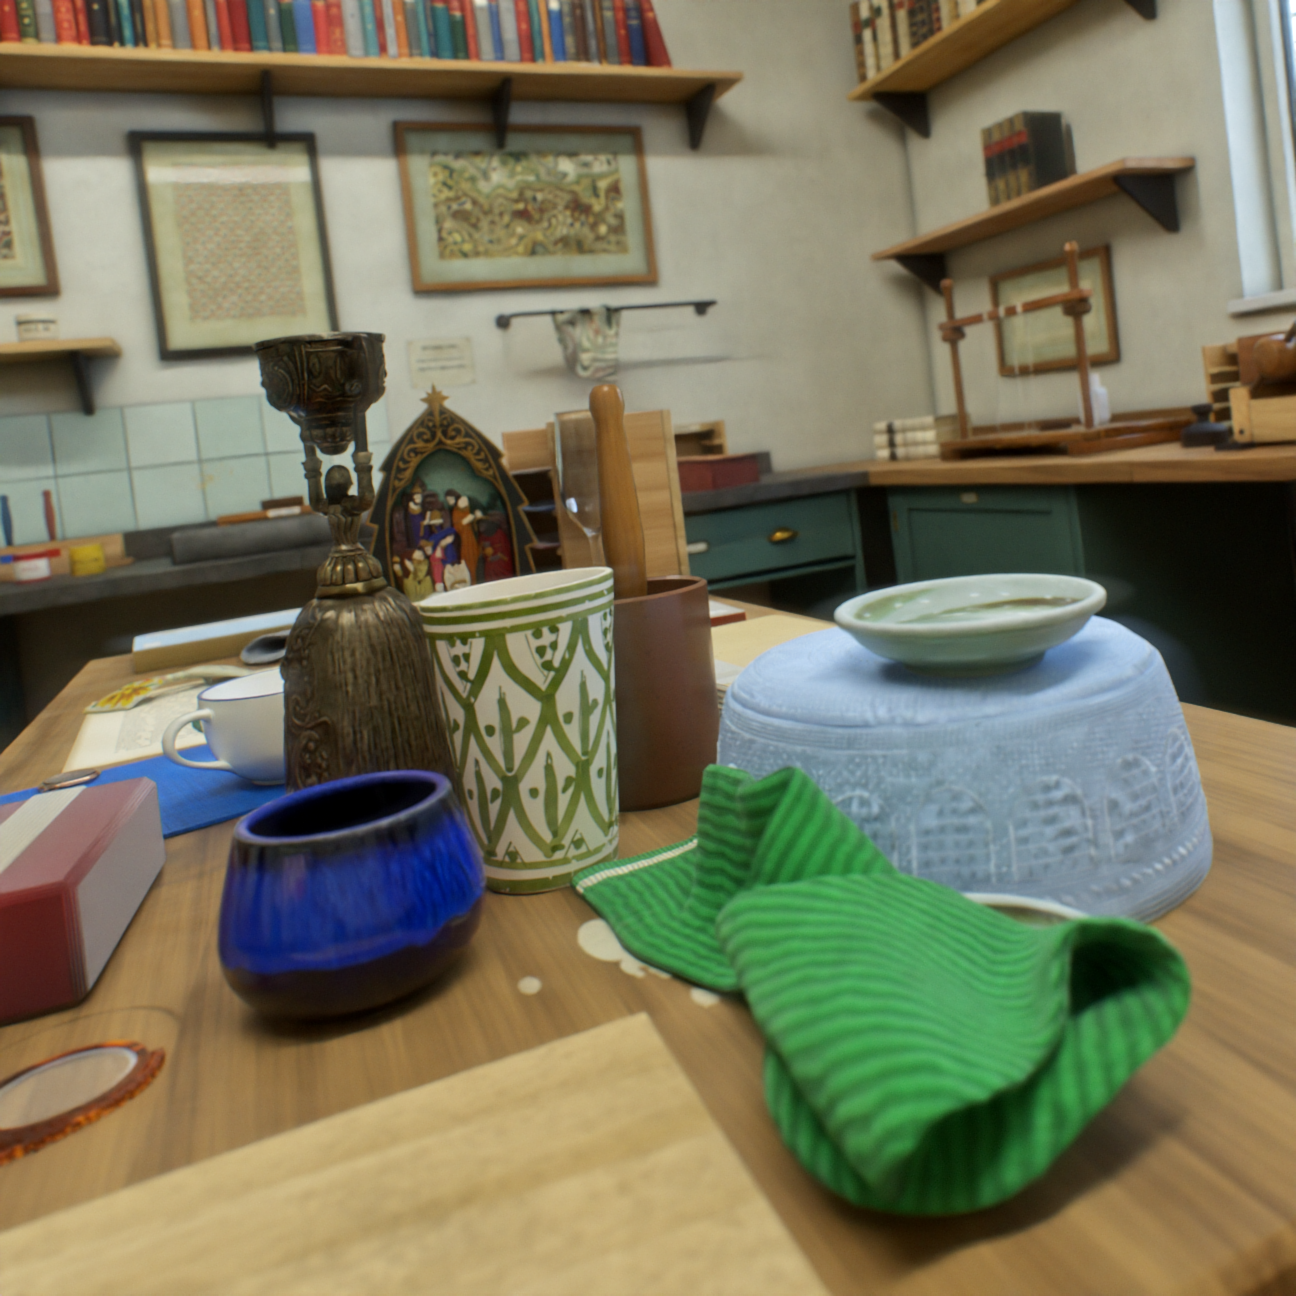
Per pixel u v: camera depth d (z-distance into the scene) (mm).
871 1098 228
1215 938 348
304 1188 260
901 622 430
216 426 2796
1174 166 2587
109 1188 291
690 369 3346
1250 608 2410
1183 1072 283
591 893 429
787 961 277
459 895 371
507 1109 281
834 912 291
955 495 2593
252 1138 304
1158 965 264
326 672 488
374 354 483
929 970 272
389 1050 340
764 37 3484
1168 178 2670
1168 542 2317
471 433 1120
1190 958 337
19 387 2633
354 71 2775
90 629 2678
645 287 3294
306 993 344
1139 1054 245
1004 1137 238
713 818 403
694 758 540
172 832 582
